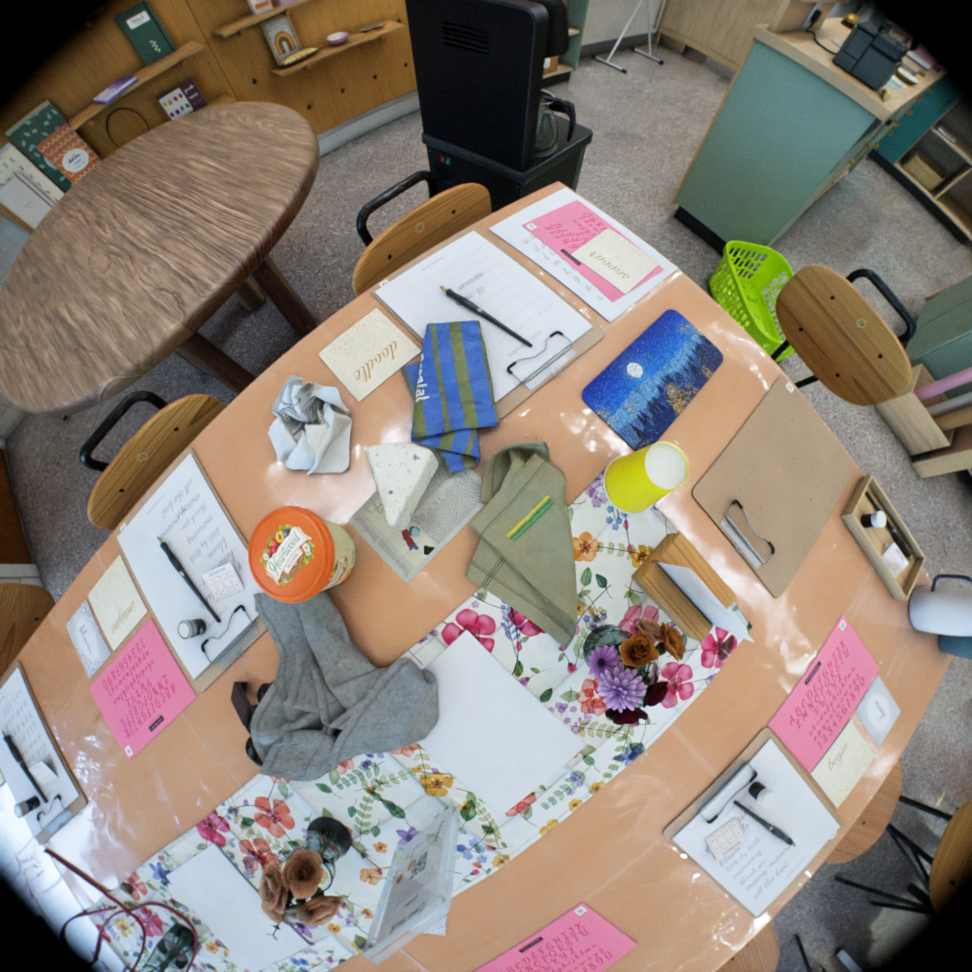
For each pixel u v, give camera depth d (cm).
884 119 60.5
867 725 41.4
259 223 61.2
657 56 205.3
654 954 34.4
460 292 54.8
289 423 50.8
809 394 136.3
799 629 45.3
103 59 65.1
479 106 53.7
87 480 126.0
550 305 54.5
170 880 35.0
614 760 42.0
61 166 78.2
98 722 40.7
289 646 44.6
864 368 59.7
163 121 95.3
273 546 36.6
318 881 28.1
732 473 49.7
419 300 54.5
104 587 45.3
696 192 133.9
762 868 36.7
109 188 68.1
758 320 143.1
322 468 49.4
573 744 42.2
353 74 131.0
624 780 41.5
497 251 56.7
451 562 47.5
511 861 38.9
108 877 34.5
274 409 47.8
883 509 48.5
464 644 44.8
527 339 53.1
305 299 142.4
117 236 62.9
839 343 62.3
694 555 43.6
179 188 65.7
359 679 40.9
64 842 35.1
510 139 57.6
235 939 33.3
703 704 43.5
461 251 56.7
